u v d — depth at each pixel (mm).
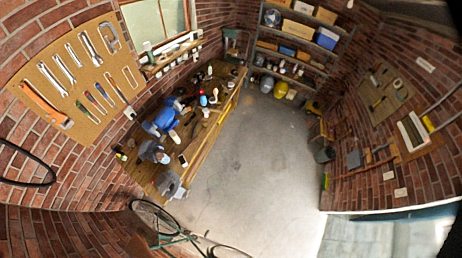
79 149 448
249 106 2247
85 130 465
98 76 456
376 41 574
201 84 1253
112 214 724
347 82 1364
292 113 2155
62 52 217
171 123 908
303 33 1198
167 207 1229
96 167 591
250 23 1736
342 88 1507
